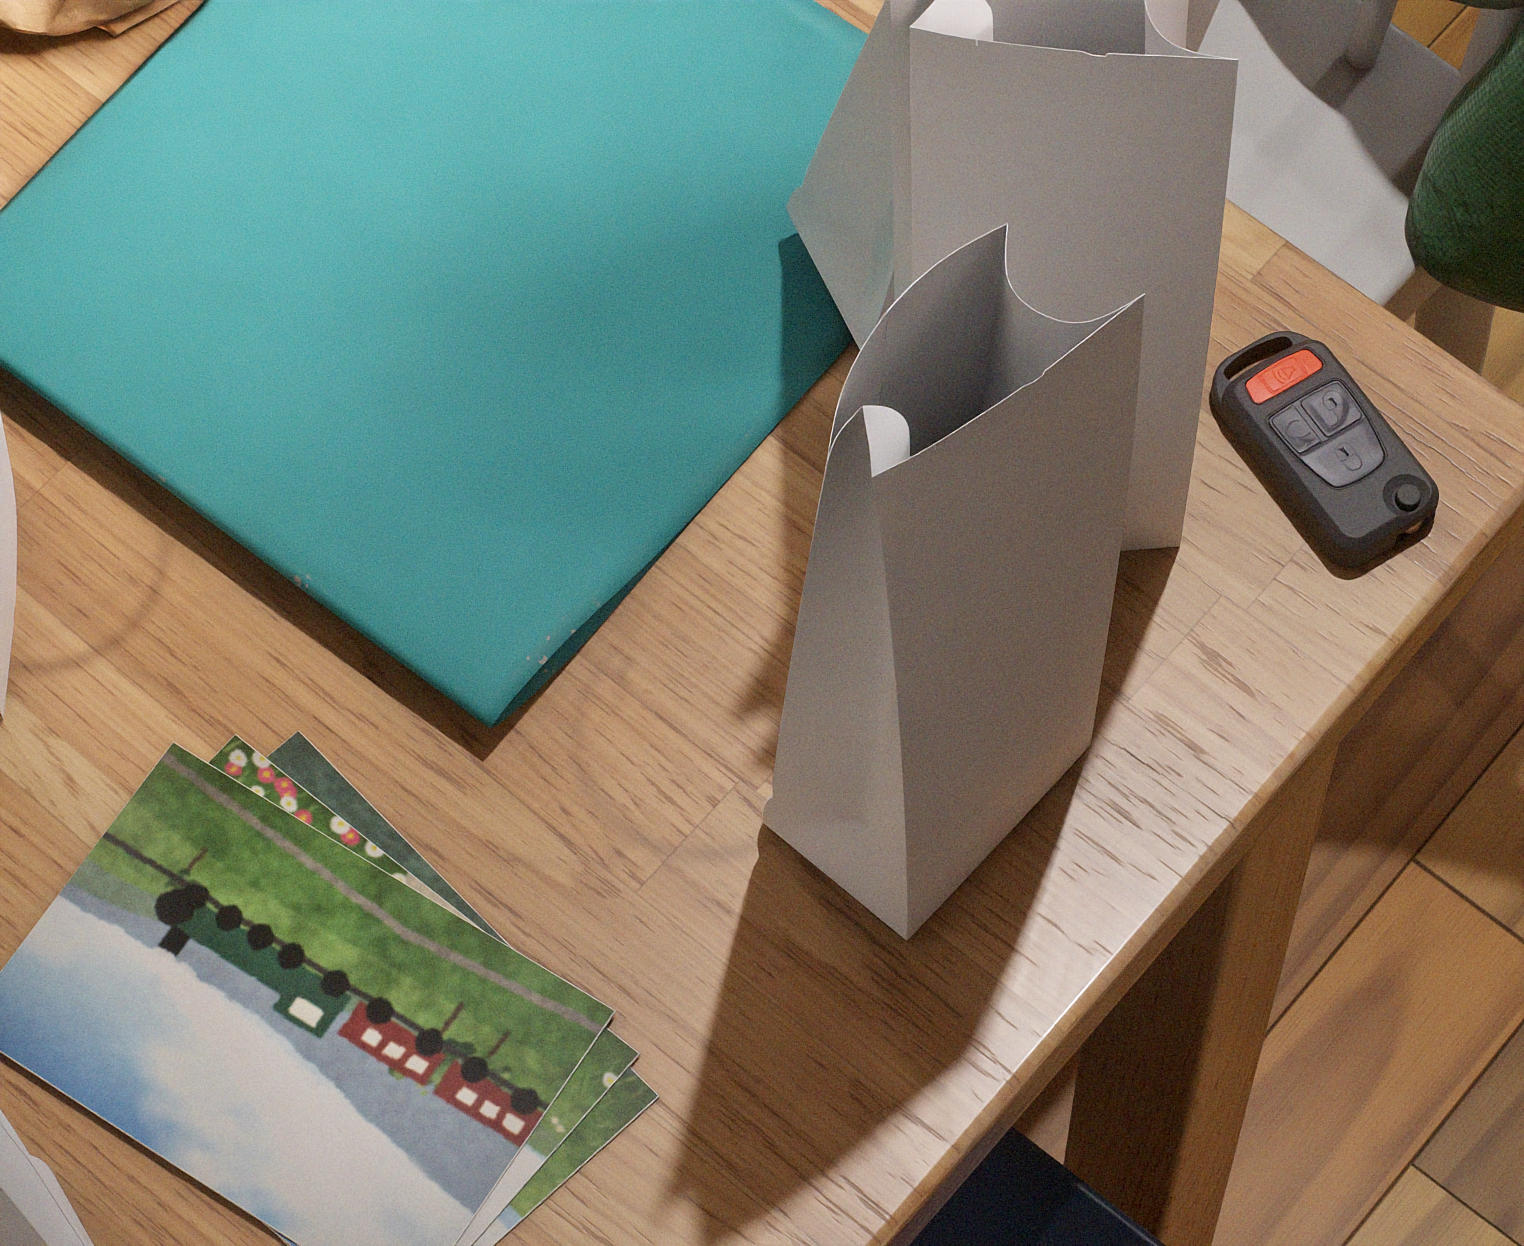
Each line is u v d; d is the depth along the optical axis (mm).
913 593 946
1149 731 1140
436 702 1134
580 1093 1079
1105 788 1131
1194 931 1415
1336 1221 1854
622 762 1128
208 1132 1066
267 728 1127
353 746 1126
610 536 1155
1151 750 1138
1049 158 989
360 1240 1055
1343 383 1180
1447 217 1535
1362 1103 1882
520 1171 1067
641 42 1238
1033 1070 1093
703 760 1129
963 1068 1090
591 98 1227
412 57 1223
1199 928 1410
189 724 1127
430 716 1132
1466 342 1716
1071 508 977
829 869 1111
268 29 1218
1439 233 1543
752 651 1146
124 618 1141
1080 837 1124
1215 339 1202
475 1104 1074
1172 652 1152
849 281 1182
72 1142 1067
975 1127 1083
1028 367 944
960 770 1044
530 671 1122
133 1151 1067
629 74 1233
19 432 1168
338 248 1190
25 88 1226
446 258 1194
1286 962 1914
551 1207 1066
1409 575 1168
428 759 1125
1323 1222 1853
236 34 1216
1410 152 1583
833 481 918
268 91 1210
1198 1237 1761
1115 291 1038
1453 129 1512
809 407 1185
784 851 1118
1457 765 1967
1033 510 960
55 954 1088
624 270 1200
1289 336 1195
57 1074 1072
